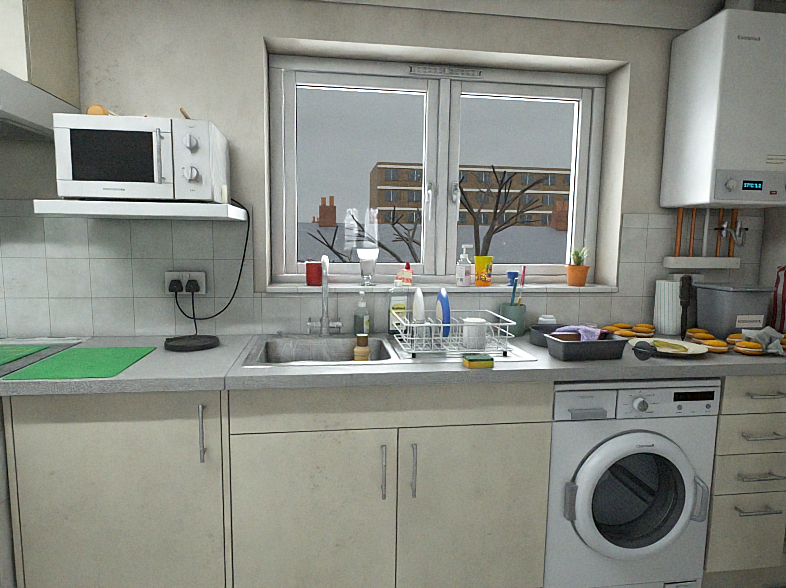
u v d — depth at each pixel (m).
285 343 1.851
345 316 1.984
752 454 1.671
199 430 1.363
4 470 1.345
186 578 1.450
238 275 1.908
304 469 1.461
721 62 1.786
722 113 1.803
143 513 1.411
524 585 1.608
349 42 1.874
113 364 1.458
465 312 2.051
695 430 1.638
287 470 1.454
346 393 1.452
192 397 1.392
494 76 2.131
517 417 1.536
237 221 1.885
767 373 1.597
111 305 1.857
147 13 1.767
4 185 1.768
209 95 1.826
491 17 1.934
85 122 1.459
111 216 1.614
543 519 1.590
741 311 1.937
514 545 1.586
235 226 1.886
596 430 1.588
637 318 2.163
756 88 1.810
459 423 1.512
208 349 1.678
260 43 1.830
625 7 1.976
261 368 1.446
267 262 1.962
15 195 1.776
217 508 1.439
